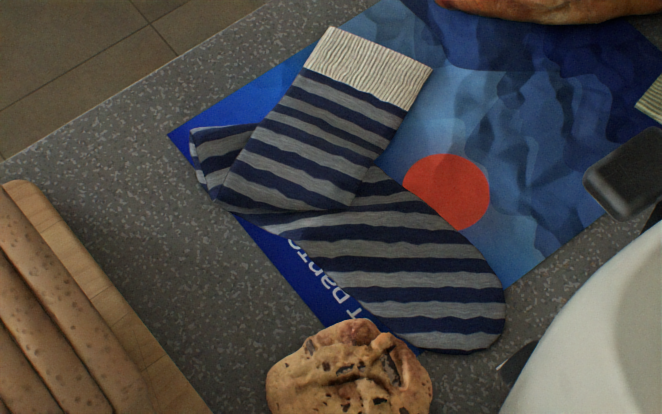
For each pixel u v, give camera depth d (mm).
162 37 1714
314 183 533
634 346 311
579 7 575
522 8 578
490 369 507
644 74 586
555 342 342
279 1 606
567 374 329
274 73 582
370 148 553
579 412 324
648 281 321
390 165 557
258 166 537
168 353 508
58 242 510
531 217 544
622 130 569
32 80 1672
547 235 539
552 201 548
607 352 312
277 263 530
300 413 482
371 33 596
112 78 1676
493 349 512
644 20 604
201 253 533
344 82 578
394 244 531
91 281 501
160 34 1717
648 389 305
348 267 524
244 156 540
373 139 560
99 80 1674
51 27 1720
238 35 595
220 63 586
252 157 540
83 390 357
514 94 578
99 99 1658
